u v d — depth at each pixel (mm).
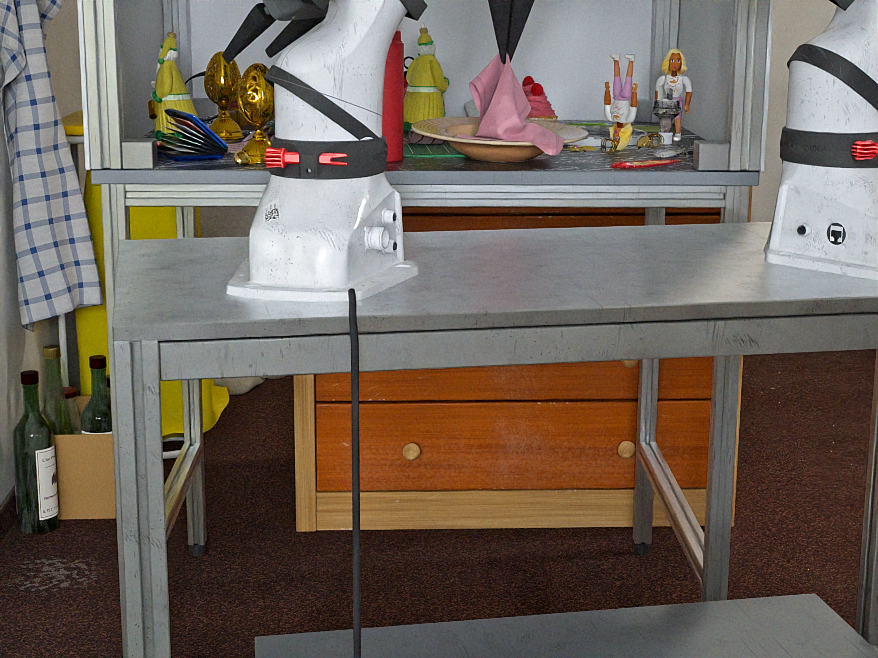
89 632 2385
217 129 2243
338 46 1471
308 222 1444
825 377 3905
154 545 1376
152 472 1360
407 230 2693
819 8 4254
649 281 1522
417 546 2748
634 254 1666
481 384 2766
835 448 3325
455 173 1917
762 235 1790
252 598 2517
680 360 2773
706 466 2824
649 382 2647
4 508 2781
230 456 3248
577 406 2785
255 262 1453
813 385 3829
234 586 2565
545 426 2791
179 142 2041
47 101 2799
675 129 2428
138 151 1904
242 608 2478
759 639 1796
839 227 1583
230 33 2523
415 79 2303
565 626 1829
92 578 2596
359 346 1372
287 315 1364
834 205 1583
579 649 1767
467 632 1811
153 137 2205
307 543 2759
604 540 2782
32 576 2603
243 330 1346
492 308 1397
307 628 2404
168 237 3109
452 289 1479
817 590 2562
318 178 1475
